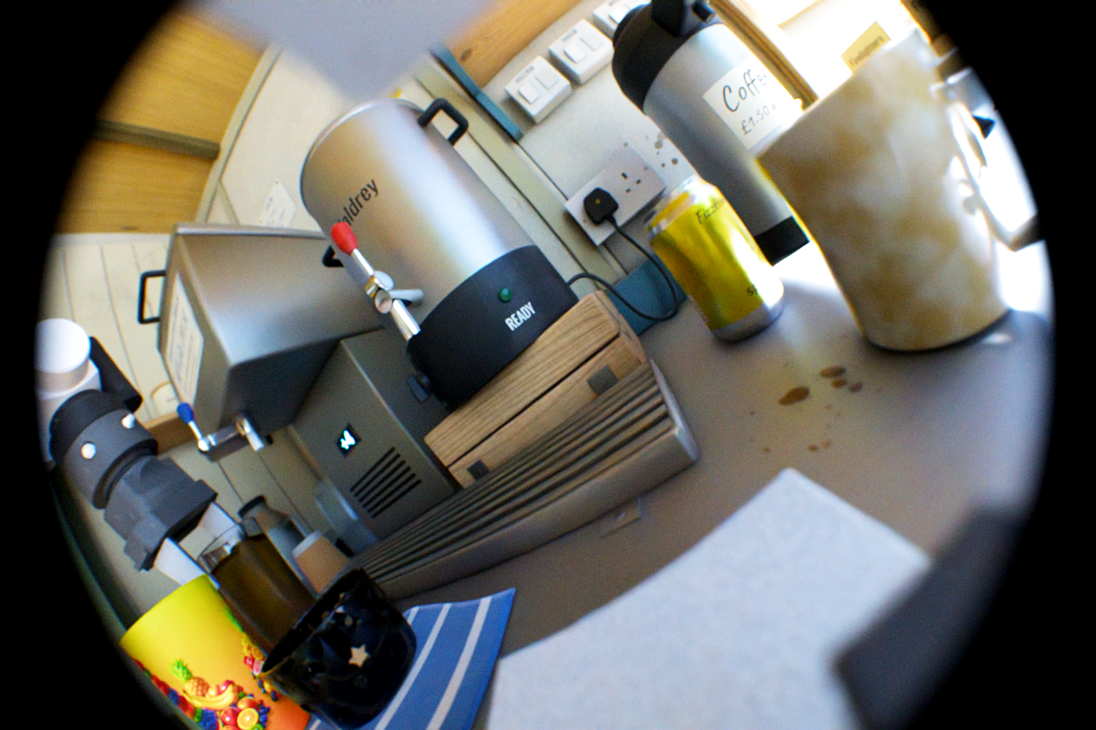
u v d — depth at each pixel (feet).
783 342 0.527
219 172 2.217
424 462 1.564
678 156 1.445
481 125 1.609
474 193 1.020
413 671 0.419
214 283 0.982
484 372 0.948
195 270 0.916
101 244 1.520
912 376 0.234
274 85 1.865
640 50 0.784
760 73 0.680
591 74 1.397
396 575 0.770
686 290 0.709
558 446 0.816
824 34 0.993
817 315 0.494
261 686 0.360
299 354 1.294
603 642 0.186
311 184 0.956
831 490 0.238
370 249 0.940
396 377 1.716
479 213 0.991
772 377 0.474
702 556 0.196
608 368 0.930
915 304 0.217
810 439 0.311
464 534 0.730
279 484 2.420
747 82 0.690
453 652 0.416
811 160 0.235
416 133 0.979
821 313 0.487
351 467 1.741
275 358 1.146
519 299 0.961
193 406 1.128
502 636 0.395
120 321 1.586
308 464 2.812
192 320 0.947
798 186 0.273
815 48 1.043
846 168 0.209
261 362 1.075
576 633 0.209
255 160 2.099
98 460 0.376
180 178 2.055
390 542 1.301
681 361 0.883
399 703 0.352
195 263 0.924
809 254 0.739
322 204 0.966
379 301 0.800
